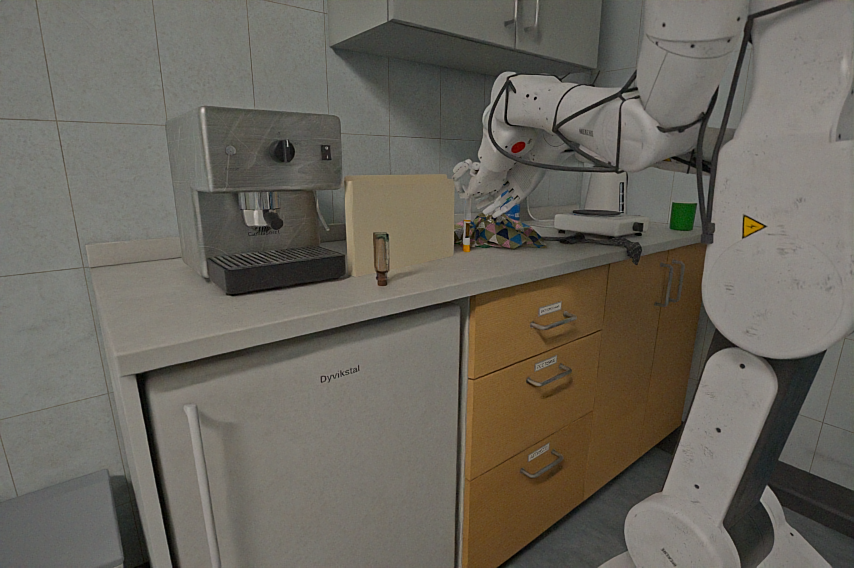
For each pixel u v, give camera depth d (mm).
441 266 985
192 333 584
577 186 2021
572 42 1353
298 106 1180
